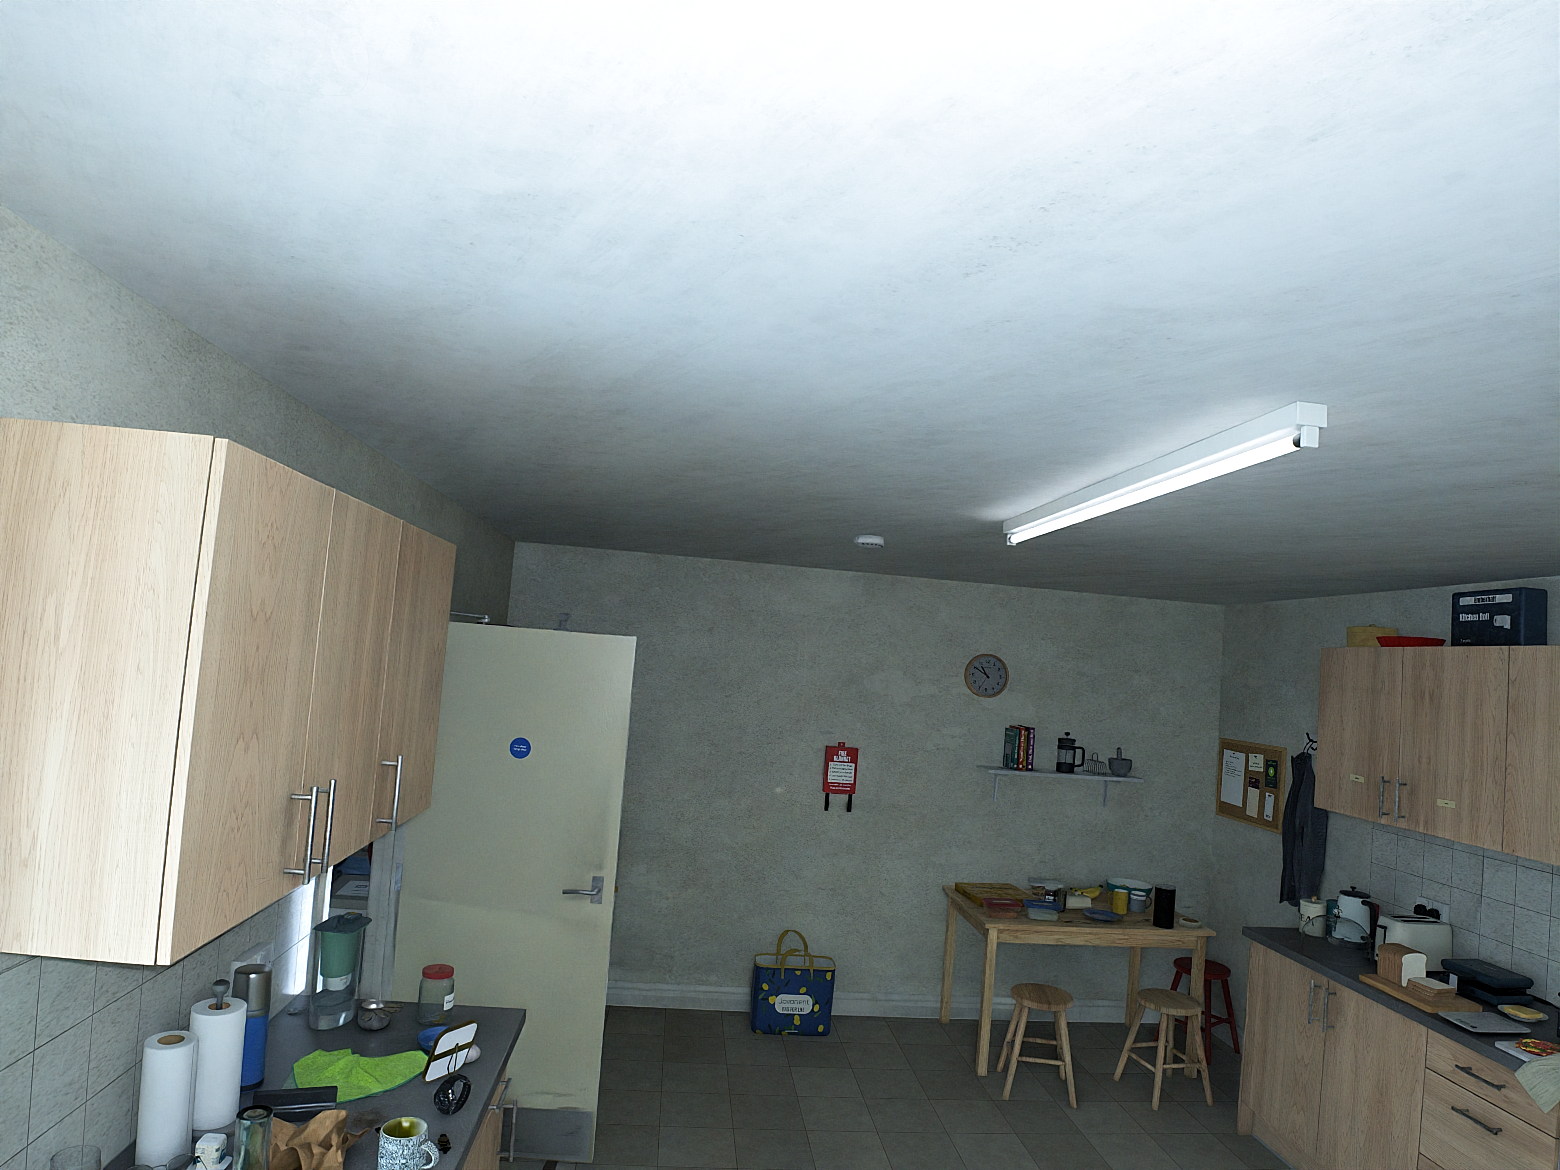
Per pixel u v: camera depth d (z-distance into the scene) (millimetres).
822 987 4701
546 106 887
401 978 3317
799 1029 4677
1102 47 737
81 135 984
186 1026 1837
